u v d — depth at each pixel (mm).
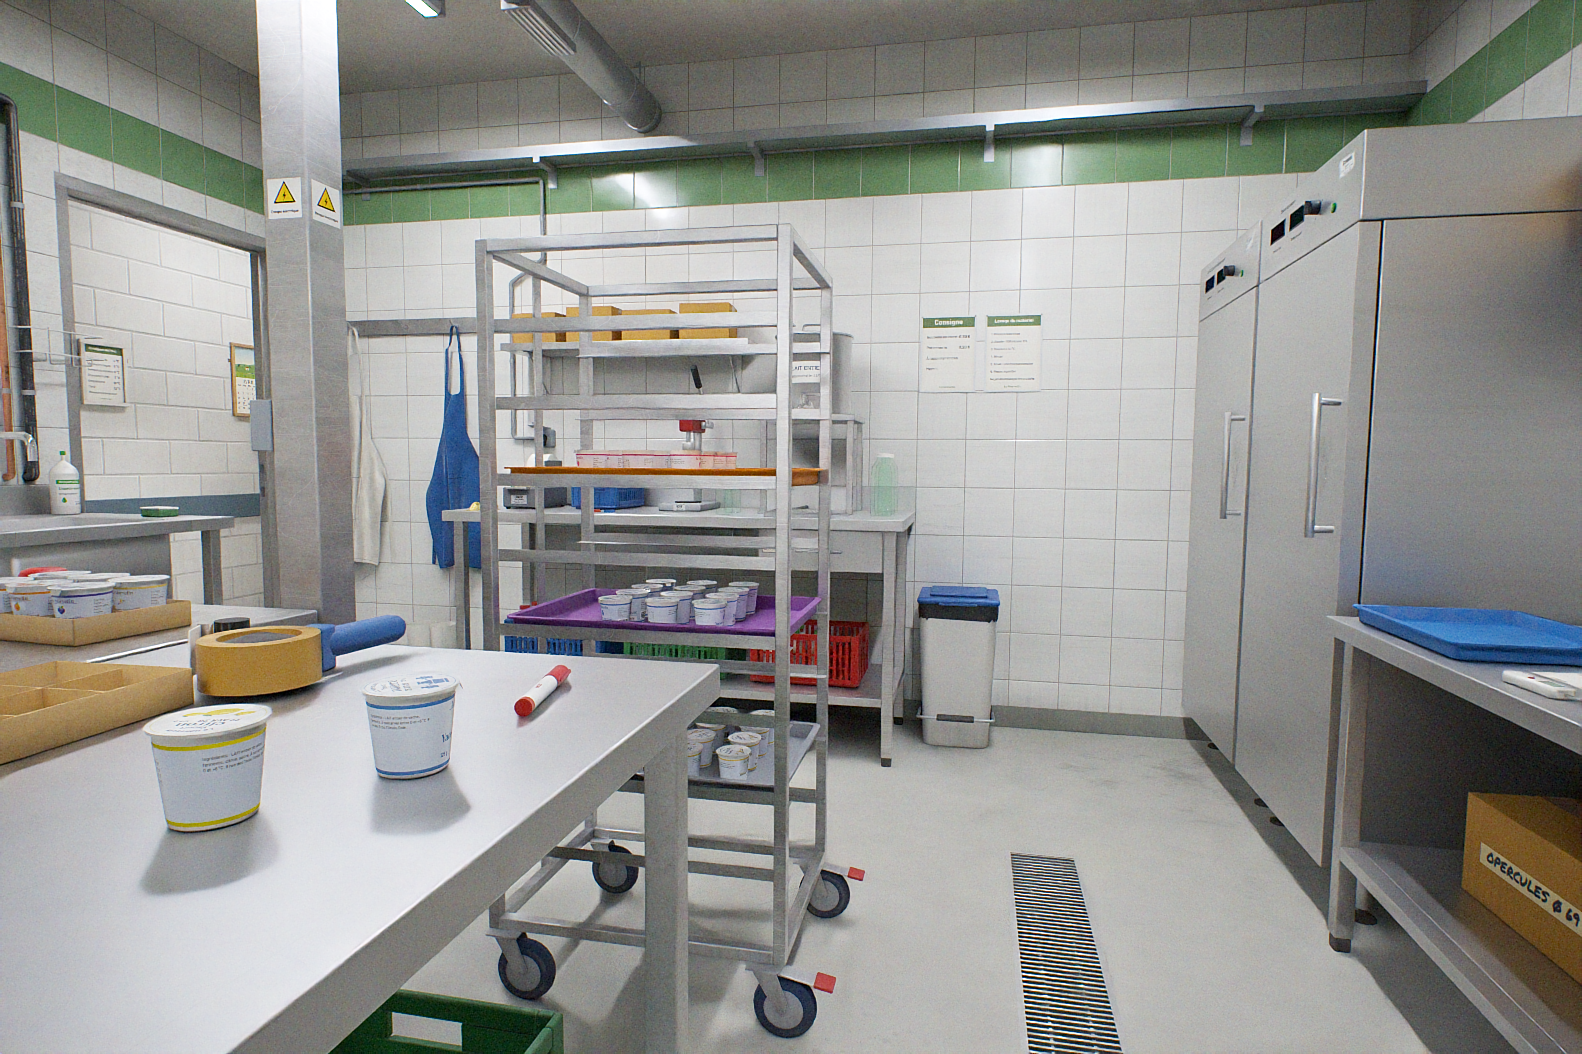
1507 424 1912
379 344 4101
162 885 480
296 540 1384
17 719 675
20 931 432
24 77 2931
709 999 1770
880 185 3565
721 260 3729
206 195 3633
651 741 802
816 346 1978
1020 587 3575
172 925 439
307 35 1325
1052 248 3448
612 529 3928
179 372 5136
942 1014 1728
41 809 582
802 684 3305
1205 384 3208
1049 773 3083
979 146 3474
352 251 4093
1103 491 3478
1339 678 2024
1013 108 3438
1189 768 3145
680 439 3829
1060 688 3573
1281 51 3228
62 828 553
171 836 542
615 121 3779
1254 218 3290
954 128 3362
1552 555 1913
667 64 3712
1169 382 3396
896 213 3562
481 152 3759
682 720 888
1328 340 2094
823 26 3379
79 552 2494
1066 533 3520
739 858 2401
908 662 3695
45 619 1091
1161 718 3489
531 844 585
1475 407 1922
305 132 1327
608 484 1660
